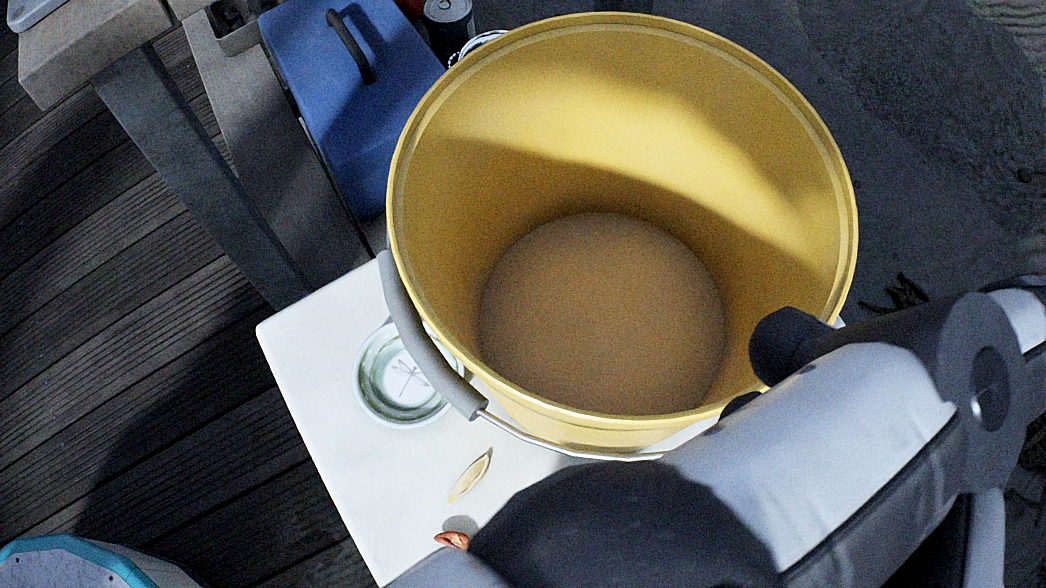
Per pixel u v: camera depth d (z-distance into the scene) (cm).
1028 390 7.1
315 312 62.8
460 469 56.7
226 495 108.4
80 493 108.6
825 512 5.3
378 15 93.6
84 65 38.5
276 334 62.1
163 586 81.3
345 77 89.1
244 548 104.9
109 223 131.2
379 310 62.6
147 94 47.0
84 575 78.1
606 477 5.5
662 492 5.2
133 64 43.8
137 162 137.2
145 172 135.9
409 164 40.1
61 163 139.4
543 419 40.9
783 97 41.0
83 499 108.1
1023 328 7.4
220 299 122.8
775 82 41.0
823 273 38.6
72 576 77.9
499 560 5.1
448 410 56.5
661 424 32.7
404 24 92.5
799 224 43.3
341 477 56.8
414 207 41.5
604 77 47.6
